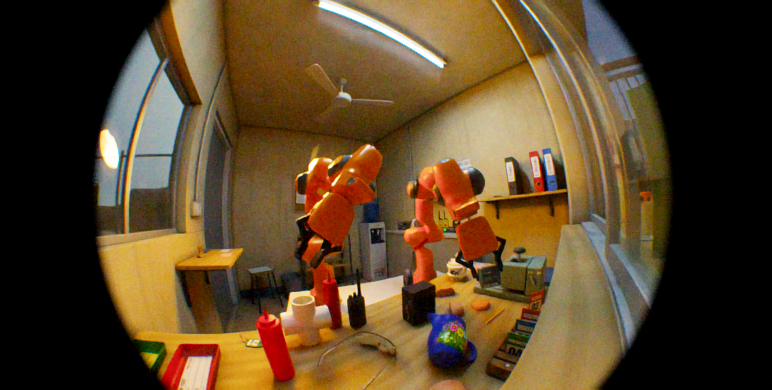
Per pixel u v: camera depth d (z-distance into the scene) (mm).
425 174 790
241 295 1828
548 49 520
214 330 749
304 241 361
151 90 296
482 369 262
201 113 793
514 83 1306
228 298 1474
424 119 2350
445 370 288
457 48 1185
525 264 522
